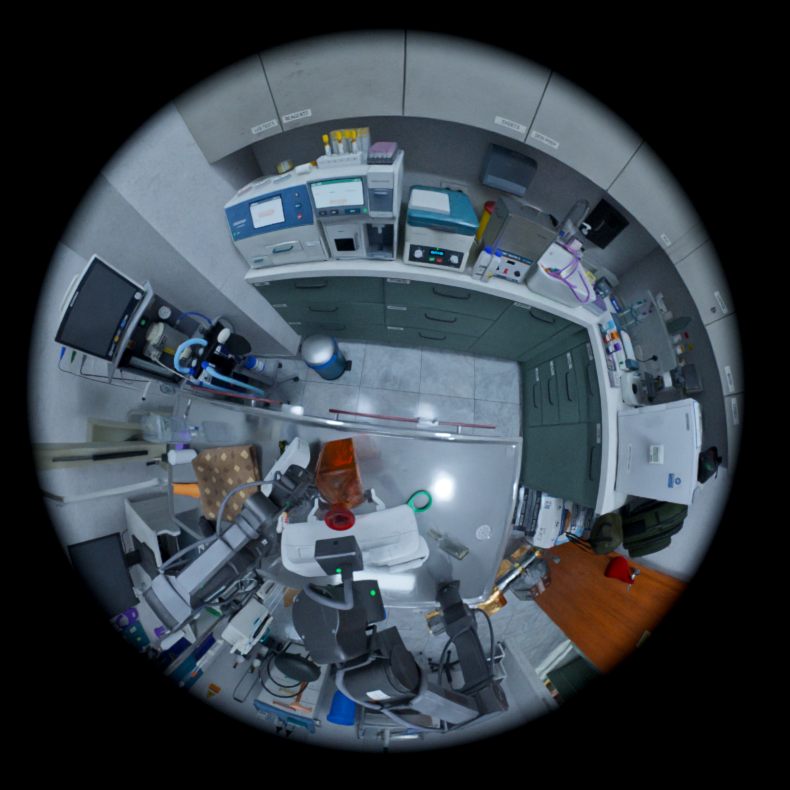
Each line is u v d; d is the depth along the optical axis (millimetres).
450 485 477
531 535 955
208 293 629
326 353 1193
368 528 216
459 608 293
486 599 368
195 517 439
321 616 88
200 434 511
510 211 400
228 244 572
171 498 446
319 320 1233
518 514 1136
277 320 1160
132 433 428
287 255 689
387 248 712
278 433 513
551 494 881
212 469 444
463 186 610
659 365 446
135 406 577
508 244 524
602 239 488
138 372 371
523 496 1161
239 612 286
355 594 125
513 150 323
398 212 546
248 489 453
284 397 1452
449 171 558
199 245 428
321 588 110
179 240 332
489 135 319
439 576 412
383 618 118
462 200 523
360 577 416
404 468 490
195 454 482
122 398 483
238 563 290
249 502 246
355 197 415
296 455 389
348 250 680
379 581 413
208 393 1245
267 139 348
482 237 640
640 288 511
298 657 443
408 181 655
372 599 133
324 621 84
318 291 920
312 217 516
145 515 436
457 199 524
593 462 628
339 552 134
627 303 655
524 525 1069
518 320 908
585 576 548
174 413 520
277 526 435
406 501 471
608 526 413
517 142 301
